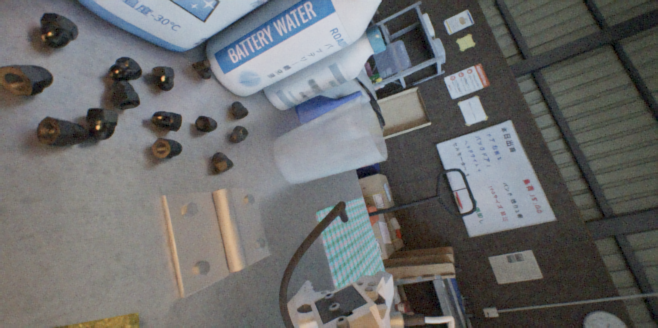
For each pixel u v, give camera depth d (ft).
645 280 8.037
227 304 0.817
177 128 0.812
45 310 0.480
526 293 8.866
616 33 8.926
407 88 11.472
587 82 9.435
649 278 8.122
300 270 1.212
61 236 0.531
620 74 9.123
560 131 9.505
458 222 9.966
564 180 8.891
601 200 8.693
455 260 9.829
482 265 9.471
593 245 8.374
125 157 0.690
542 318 8.613
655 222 7.926
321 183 1.727
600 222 8.414
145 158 0.736
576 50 9.301
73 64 0.652
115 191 0.643
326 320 0.446
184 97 0.932
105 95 0.695
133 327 0.579
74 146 0.599
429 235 10.301
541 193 9.056
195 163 0.882
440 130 10.688
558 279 8.592
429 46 11.282
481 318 9.262
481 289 9.382
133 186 0.684
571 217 8.682
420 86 11.260
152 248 0.676
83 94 0.650
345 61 1.285
